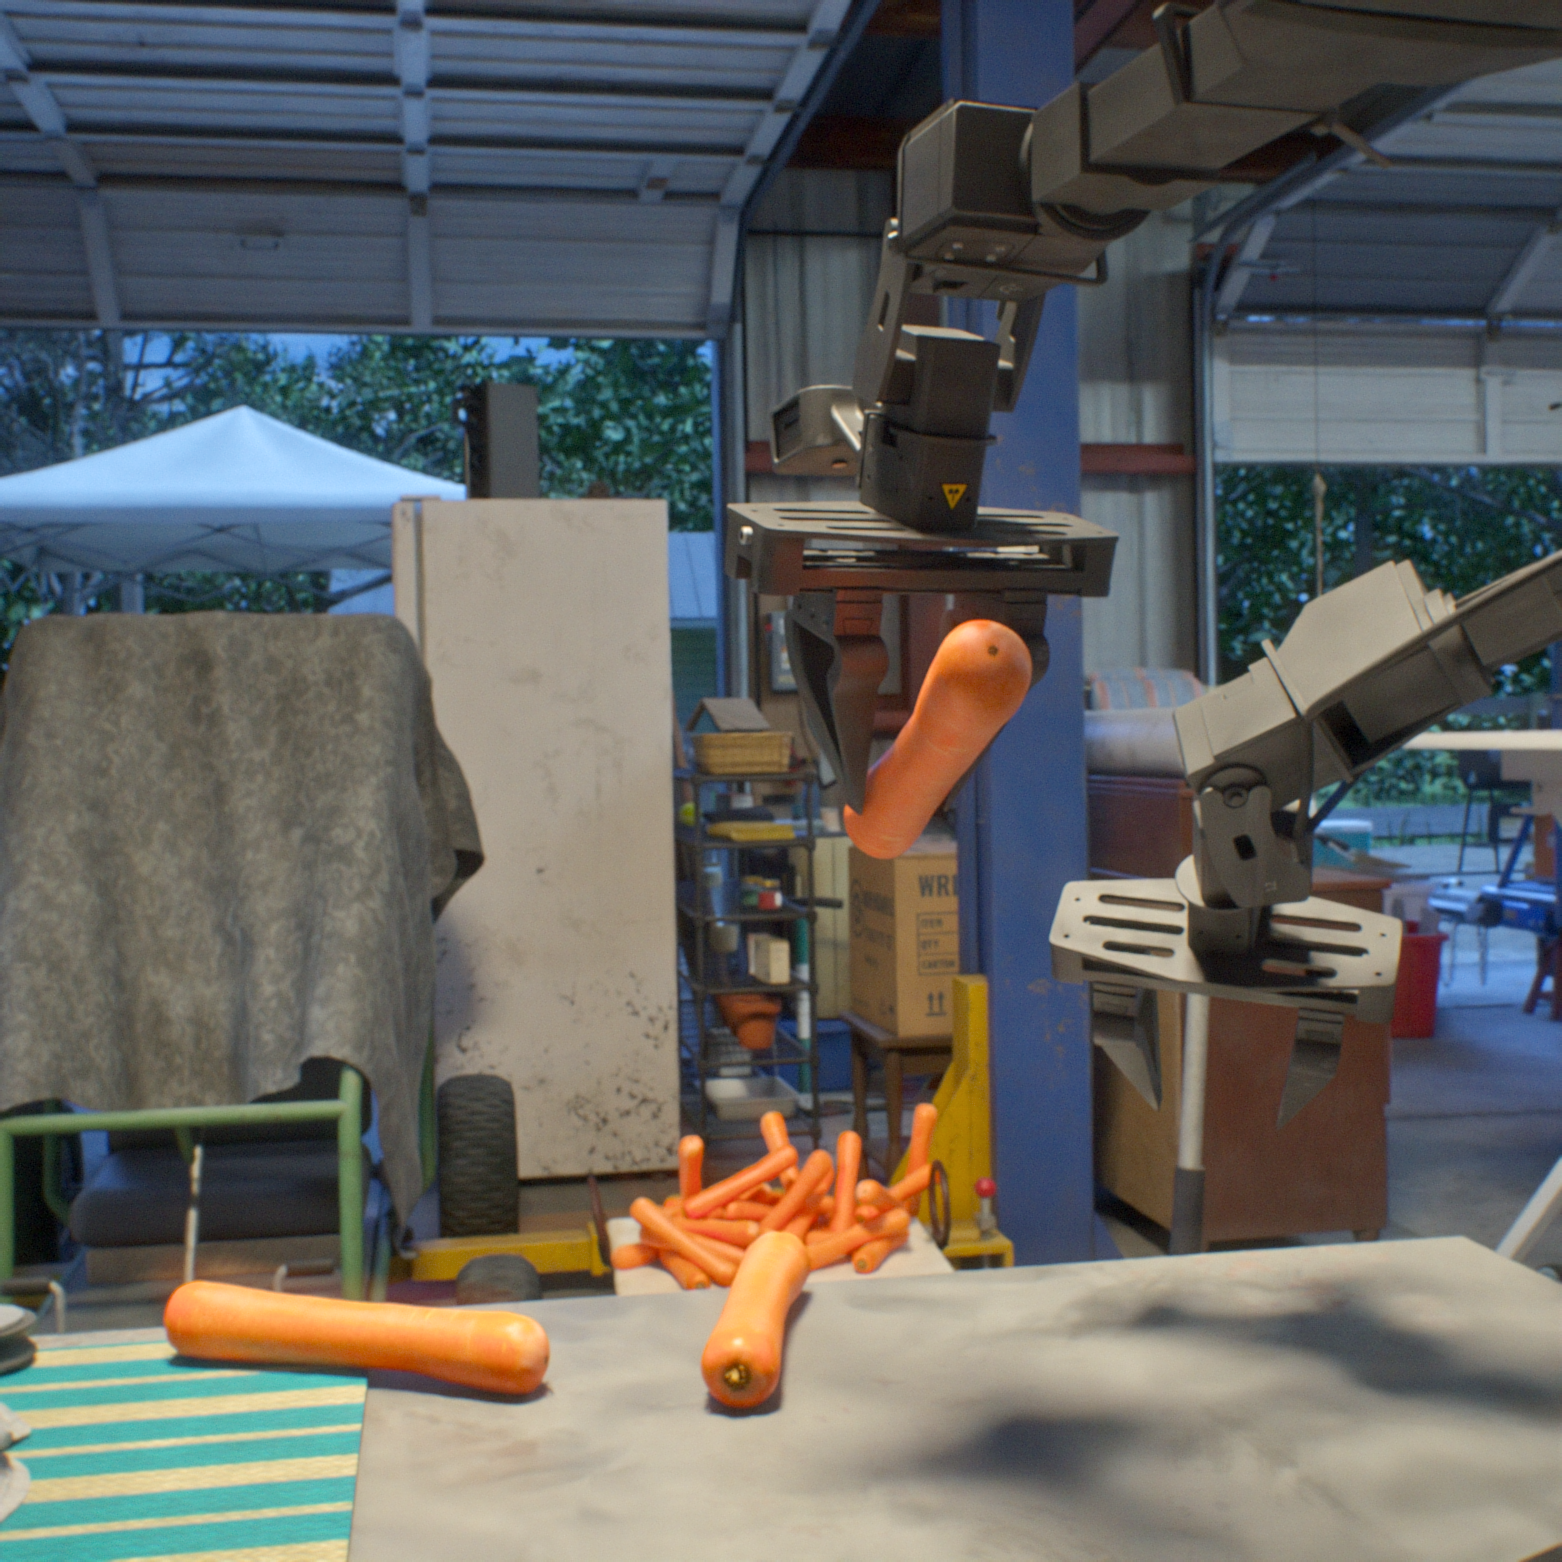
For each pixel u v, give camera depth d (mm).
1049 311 3730
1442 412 8697
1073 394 3742
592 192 7563
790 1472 728
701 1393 817
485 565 4716
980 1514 686
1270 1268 988
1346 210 7971
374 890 3171
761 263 8345
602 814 4777
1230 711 783
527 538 4733
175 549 12916
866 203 8452
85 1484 719
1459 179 7608
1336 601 791
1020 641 644
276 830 3277
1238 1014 3857
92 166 7085
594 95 6321
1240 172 8716
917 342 706
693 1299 954
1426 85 474
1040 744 3742
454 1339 817
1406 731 769
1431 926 6926
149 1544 664
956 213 595
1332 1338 874
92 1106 2939
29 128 6614
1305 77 484
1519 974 8457
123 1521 684
